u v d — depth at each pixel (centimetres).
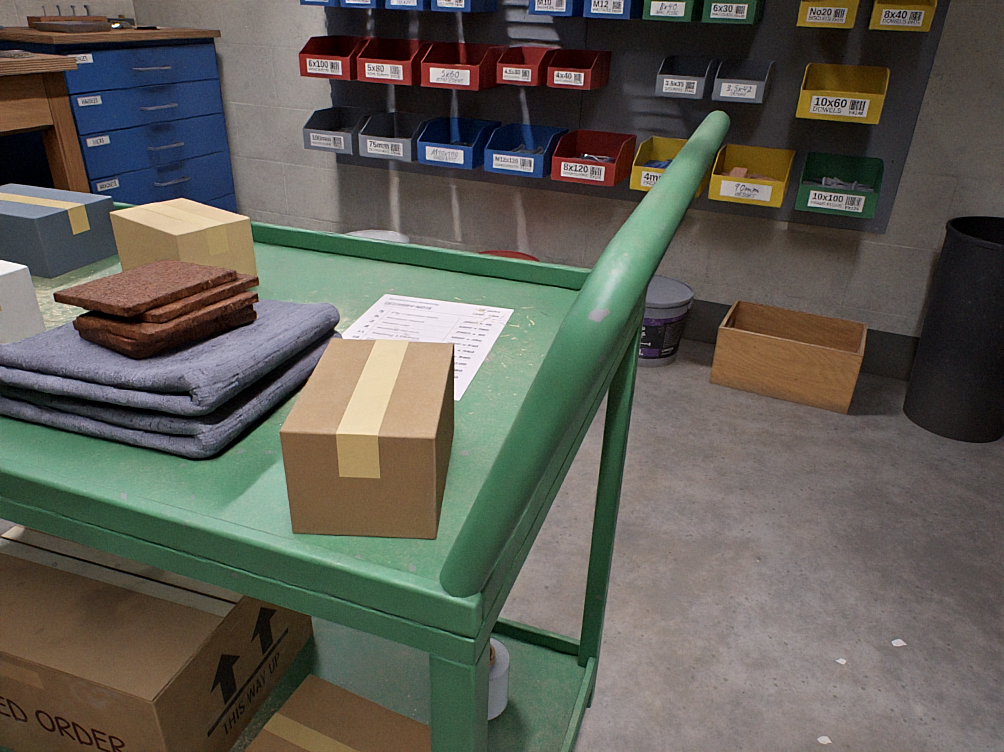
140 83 261.3
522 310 78.8
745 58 222.8
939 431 213.6
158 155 274.9
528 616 146.7
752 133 229.7
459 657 39.1
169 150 279.0
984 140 208.8
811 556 165.3
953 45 202.6
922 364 214.2
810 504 182.6
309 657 108.7
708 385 237.9
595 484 187.3
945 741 124.4
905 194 222.3
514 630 112.4
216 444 51.3
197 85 284.7
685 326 268.0
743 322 253.3
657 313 237.5
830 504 182.9
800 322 244.6
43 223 80.6
